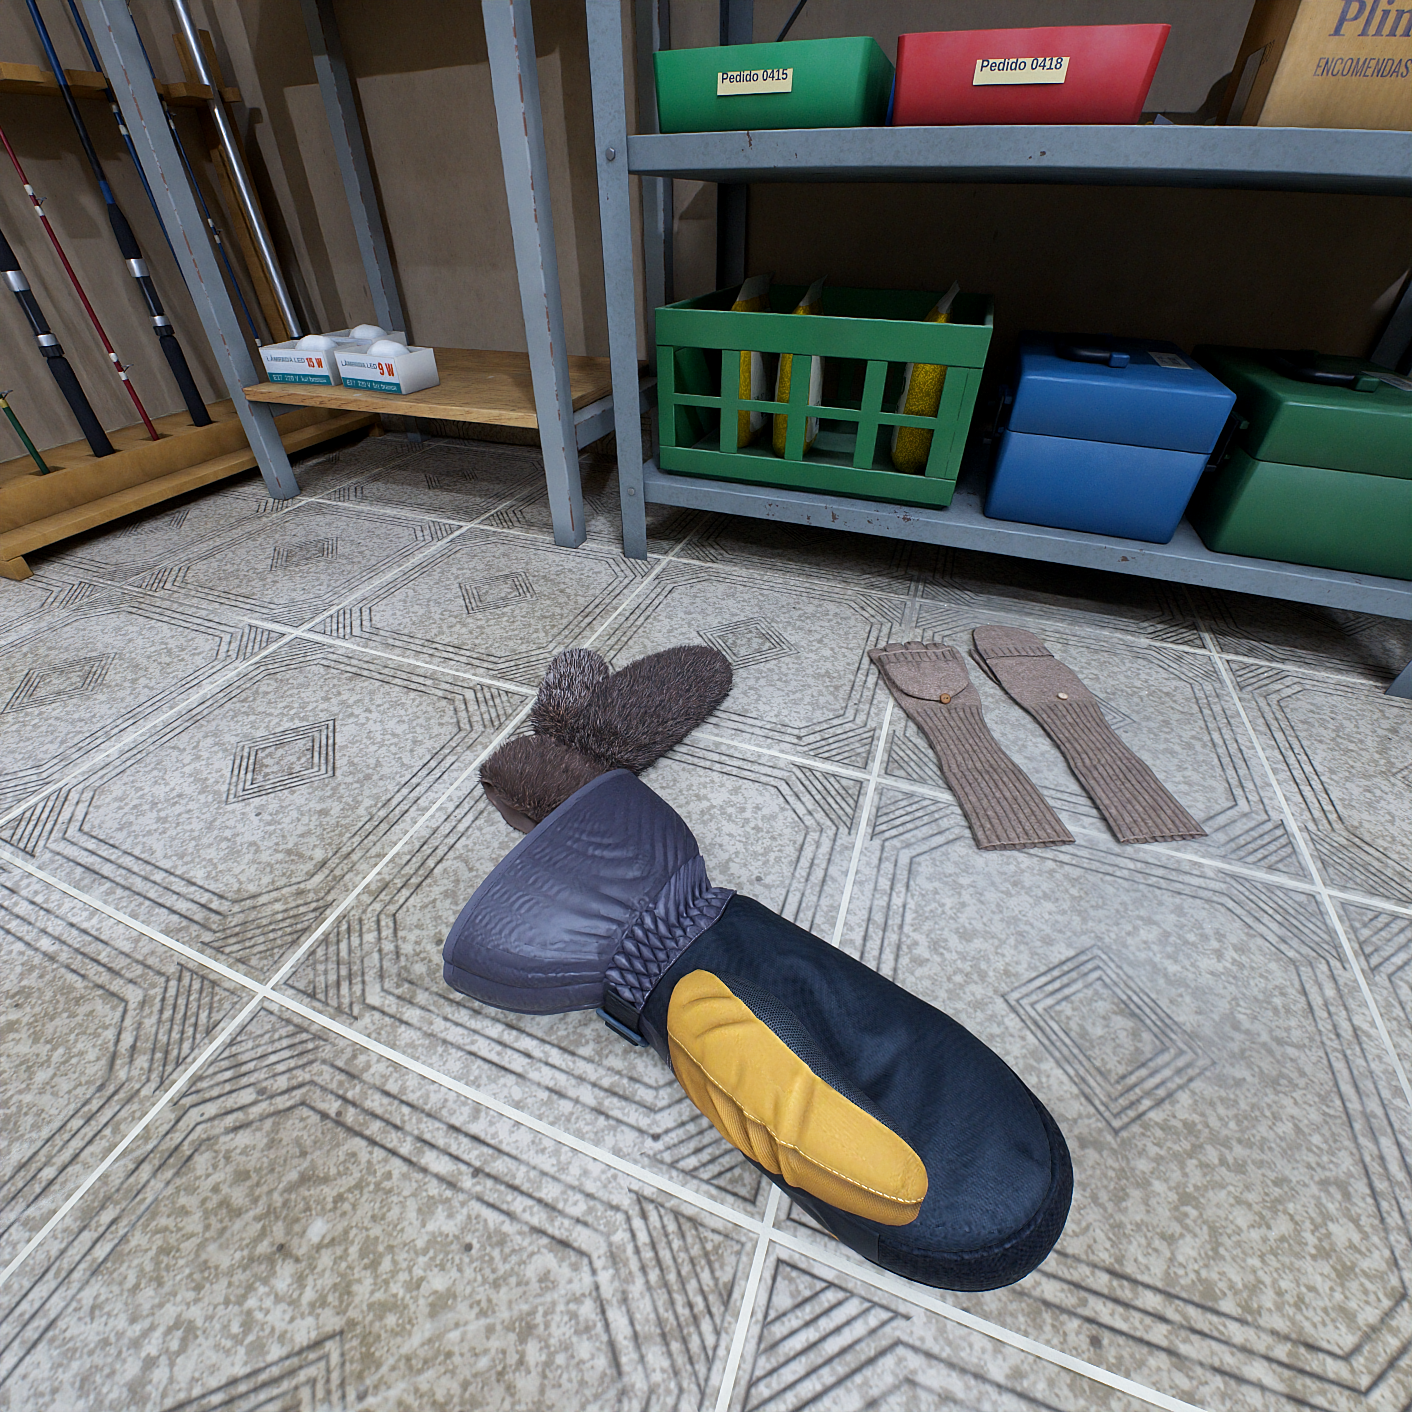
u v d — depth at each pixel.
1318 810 0.511
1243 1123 0.334
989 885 0.458
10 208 0.893
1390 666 0.675
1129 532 0.664
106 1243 0.293
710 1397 0.256
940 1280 0.258
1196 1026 0.376
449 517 1.001
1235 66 0.550
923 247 0.885
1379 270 0.729
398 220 1.128
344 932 0.429
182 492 1.015
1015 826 0.489
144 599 0.799
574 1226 0.303
